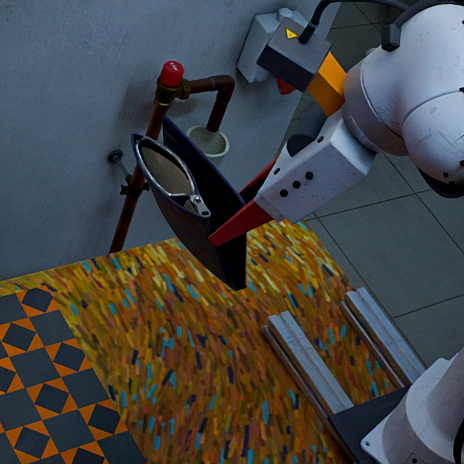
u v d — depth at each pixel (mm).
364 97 806
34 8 1631
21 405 1208
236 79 2003
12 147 1834
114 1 1704
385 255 2830
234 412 1284
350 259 2785
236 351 1345
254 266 1448
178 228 1024
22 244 2043
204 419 1265
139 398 1260
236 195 970
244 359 1340
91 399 1239
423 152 758
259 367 1338
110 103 1878
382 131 808
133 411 1246
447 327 2720
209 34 1874
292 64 822
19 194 1934
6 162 1854
